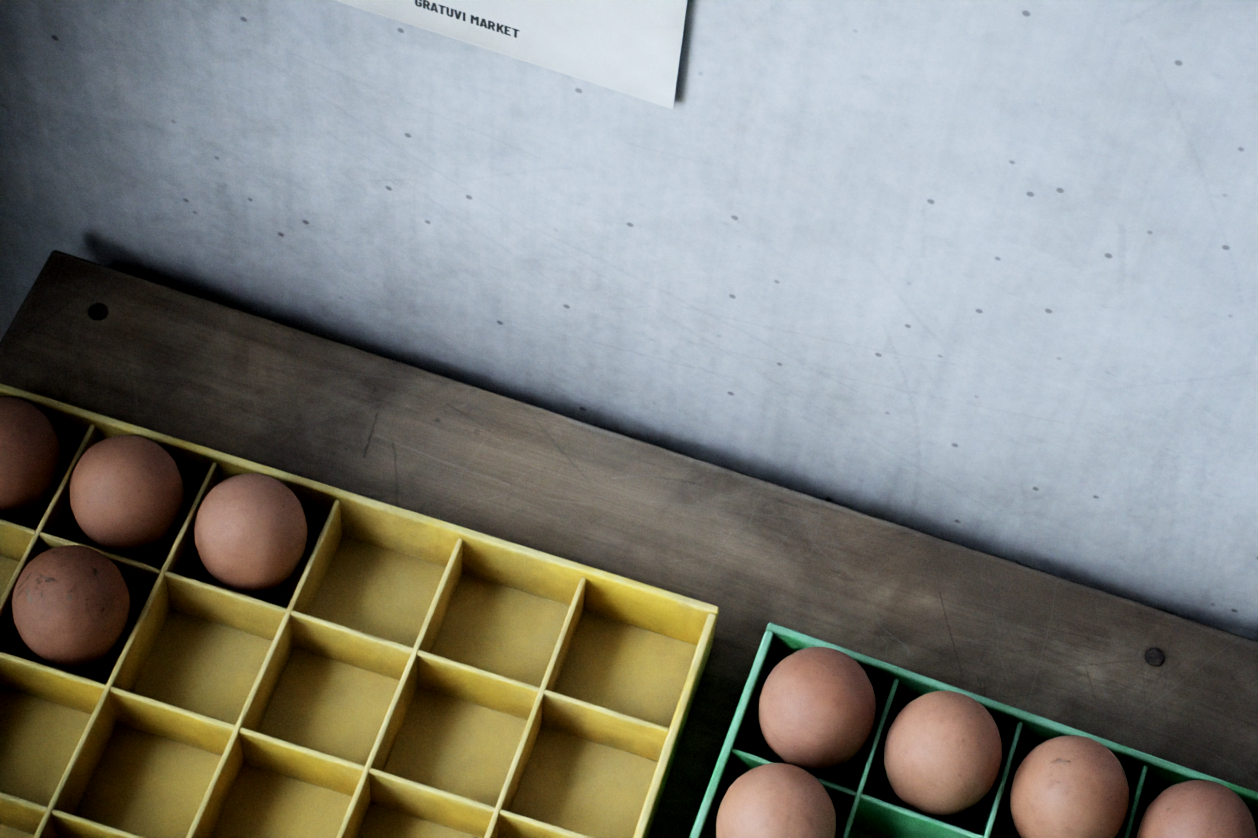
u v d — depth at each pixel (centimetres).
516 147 91.9
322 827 92.5
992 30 79.8
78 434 97.9
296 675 95.5
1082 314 90.2
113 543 94.3
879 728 94.4
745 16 82.7
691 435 104.3
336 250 100.8
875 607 100.5
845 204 89.1
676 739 93.2
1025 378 94.3
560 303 99.2
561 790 94.5
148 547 95.3
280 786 93.2
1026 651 100.3
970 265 89.8
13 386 100.8
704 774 95.9
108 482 93.0
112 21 92.8
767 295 94.8
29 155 101.6
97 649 91.8
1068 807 91.1
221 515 92.9
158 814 92.0
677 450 105.5
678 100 87.1
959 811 93.3
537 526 100.5
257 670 95.4
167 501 94.1
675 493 102.1
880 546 102.0
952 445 99.3
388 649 93.9
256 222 100.8
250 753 92.5
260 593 97.1
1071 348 92.0
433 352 104.8
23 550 95.6
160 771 92.9
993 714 95.5
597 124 89.5
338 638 94.3
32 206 104.7
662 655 97.9
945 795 91.9
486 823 91.8
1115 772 92.0
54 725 93.3
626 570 100.0
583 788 94.6
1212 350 89.7
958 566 102.0
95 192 102.4
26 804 88.7
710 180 90.2
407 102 91.6
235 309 104.0
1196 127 80.7
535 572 96.9
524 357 103.1
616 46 85.2
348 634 93.8
